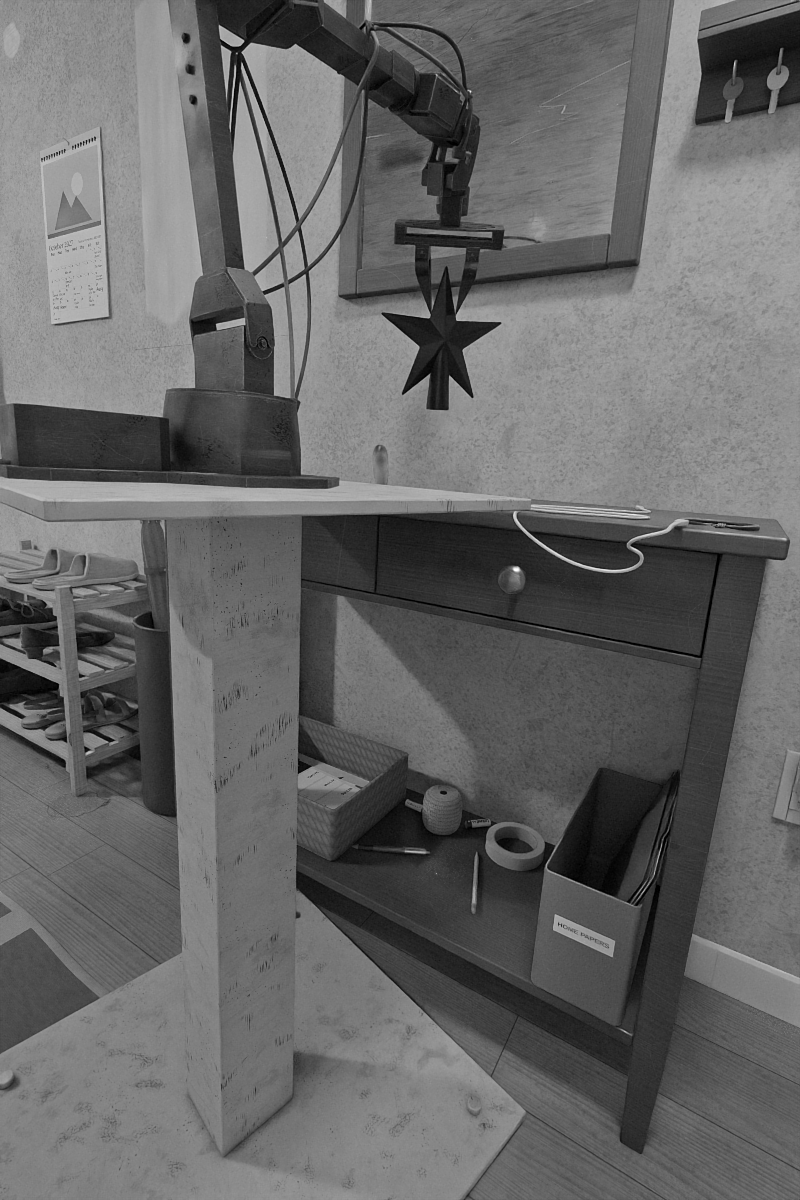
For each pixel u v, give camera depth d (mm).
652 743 966
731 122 777
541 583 672
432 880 950
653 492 903
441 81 620
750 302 799
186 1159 681
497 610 707
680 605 597
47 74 1494
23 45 1526
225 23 524
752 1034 895
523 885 951
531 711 1072
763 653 860
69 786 1442
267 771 616
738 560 560
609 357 904
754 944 933
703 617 588
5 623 1623
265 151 1178
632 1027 715
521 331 968
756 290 793
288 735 626
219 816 584
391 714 1245
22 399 1807
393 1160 692
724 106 767
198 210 513
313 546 844
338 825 971
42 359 1714
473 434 1043
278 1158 687
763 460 821
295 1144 702
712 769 603
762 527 636
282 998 701
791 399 792
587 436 941
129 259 1445
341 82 1066
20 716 1796
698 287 828
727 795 918
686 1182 701
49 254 1604
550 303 937
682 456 873
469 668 1126
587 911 706
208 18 459
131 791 1437
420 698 1198
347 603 1259
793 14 668
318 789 1160
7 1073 753
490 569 703
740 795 908
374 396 1138
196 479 476
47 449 424
